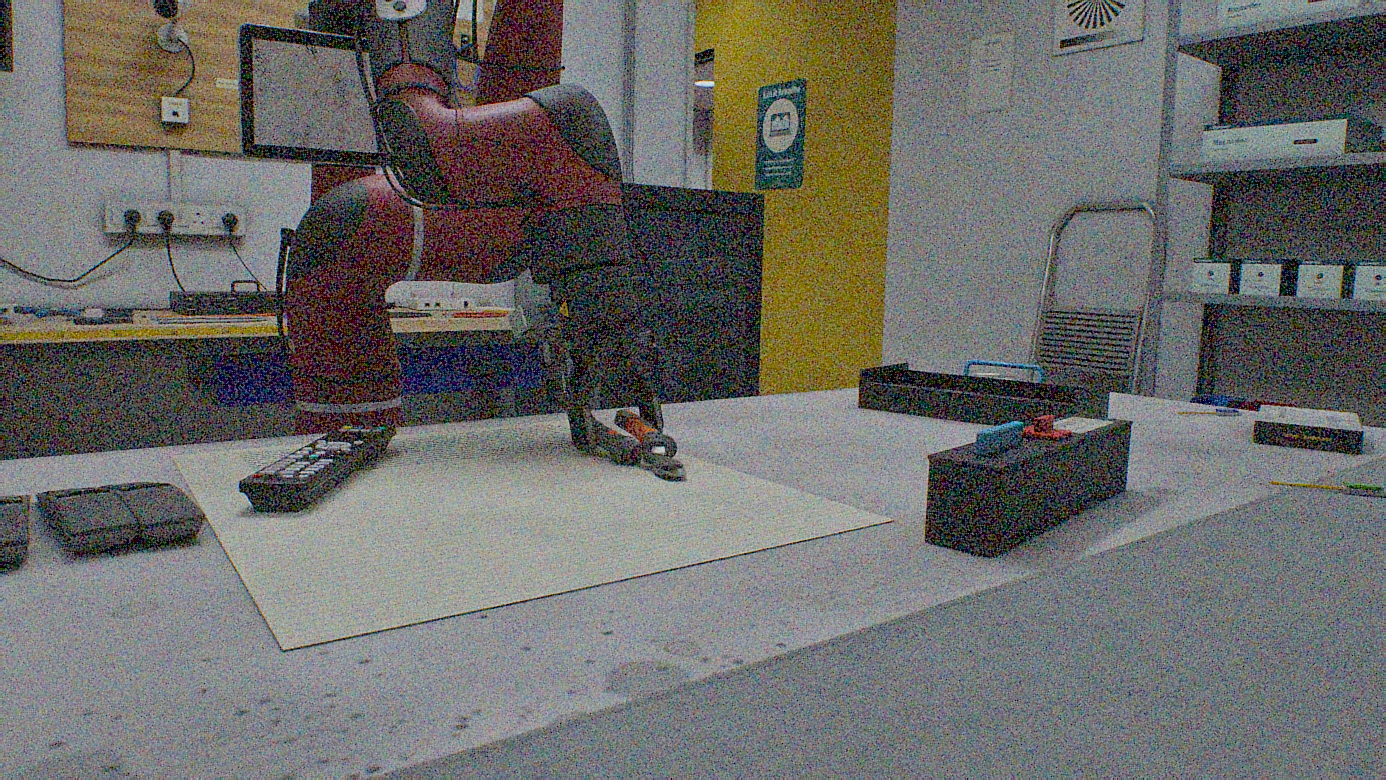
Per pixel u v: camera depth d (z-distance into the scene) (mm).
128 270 2258
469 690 364
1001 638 422
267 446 831
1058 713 349
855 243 4046
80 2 2110
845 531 602
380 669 381
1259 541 583
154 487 587
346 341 1117
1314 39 2316
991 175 3440
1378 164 2103
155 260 2291
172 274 2319
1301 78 2544
